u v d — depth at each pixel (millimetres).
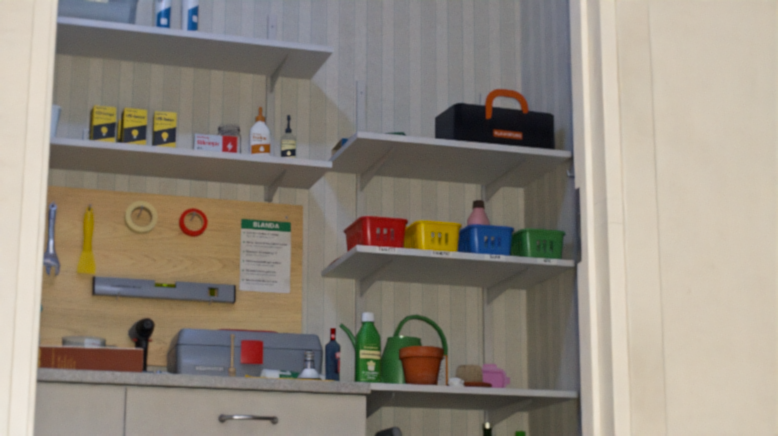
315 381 3706
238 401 3658
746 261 2508
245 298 4289
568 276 4301
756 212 2536
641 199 2460
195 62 4365
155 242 4246
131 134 4097
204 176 4293
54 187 4193
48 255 4103
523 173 4486
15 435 2083
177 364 3959
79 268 4131
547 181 4496
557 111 4463
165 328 4199
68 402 3533
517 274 4321
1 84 2178
